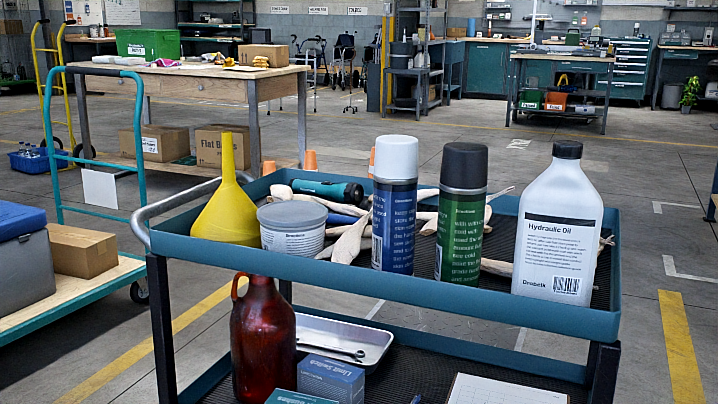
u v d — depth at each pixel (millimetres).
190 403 1161
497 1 9413
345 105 8474
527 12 9292
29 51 9396
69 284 2393
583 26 9049
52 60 8765
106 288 2396
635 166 5291
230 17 11290
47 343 2348
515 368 1297
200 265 3088
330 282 878
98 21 9554
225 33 11421
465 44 9169
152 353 2292
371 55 9924
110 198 2662
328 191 1264
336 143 6012
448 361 1318
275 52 3985
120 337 2400
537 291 814
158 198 4169
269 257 907
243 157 4098
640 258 3274
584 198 766
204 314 2592
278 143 5967
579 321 752
